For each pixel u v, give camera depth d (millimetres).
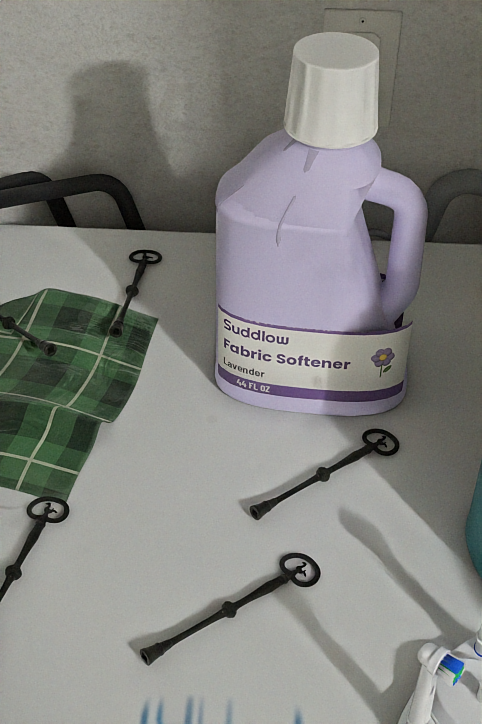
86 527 746
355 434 818
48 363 871
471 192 1025
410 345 896
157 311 924
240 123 1049
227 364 823
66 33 998
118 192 1061
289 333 782
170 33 993
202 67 1013
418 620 693
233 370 822
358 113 684
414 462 797
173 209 1118
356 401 819
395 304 791
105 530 744
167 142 1067
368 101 686
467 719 615
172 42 999
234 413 832
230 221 738
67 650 672
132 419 826
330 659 671
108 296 938
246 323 786
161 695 650
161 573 718
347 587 712
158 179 1095
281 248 736
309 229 722
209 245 998
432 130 1044
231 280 769
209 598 703
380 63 996
